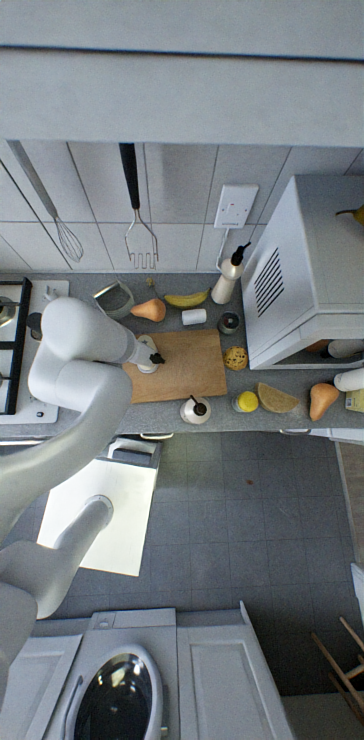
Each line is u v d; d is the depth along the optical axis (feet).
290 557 4.162
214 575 4.056
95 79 0.369
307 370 1.834
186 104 0.401
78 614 3.857
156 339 1.771
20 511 0.510
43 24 0.311
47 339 0.668
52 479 0.518
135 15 0.306
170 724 2.403
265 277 1.456
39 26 0.313
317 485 4.460
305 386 1.803
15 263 1.848
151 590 3.972
